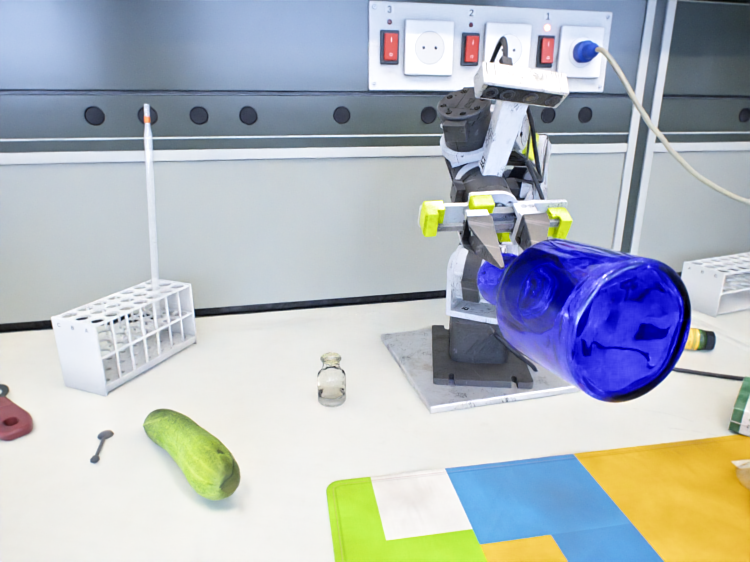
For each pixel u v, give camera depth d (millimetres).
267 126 870
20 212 829
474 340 723
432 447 582
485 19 891
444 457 565
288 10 826
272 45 836
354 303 1010
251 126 865
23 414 619
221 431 610
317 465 552
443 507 491
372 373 743
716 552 441
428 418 636
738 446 580
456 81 912
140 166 848
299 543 453
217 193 888
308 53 851
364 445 585
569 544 450
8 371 746
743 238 1165
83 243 864
